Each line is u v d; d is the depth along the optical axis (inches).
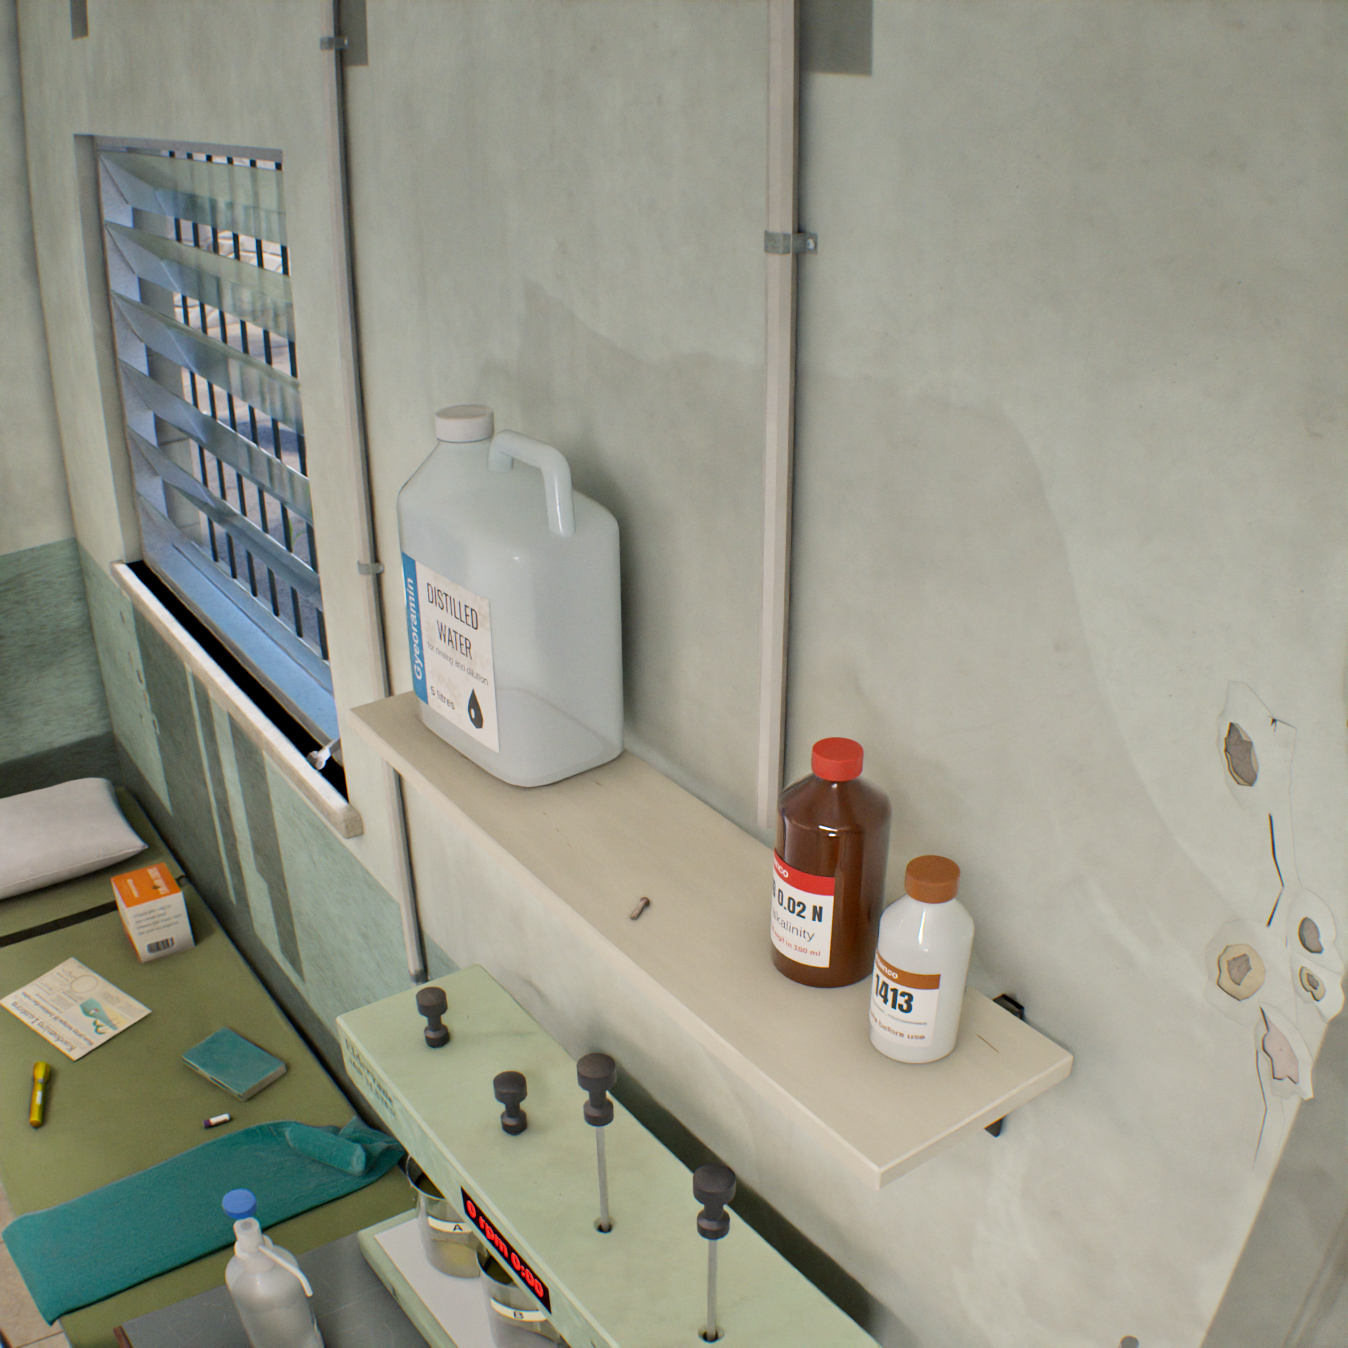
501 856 43.42
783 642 41.26
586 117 42.47
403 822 72.92
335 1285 60.22
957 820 37.77
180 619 104.13
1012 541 33.30
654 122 39.76
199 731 107.65
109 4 82.86
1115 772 32.56
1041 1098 37.83
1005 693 34.95
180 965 112.74
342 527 69.18
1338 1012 28.53
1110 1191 36.34
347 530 68.71
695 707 47.01
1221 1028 31.66
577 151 43.42
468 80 47.66
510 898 64.61
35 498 128.41
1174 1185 34.18
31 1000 107.54
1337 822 27.56
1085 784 33.48
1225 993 31.10
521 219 47.37
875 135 32.83
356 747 76.53
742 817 46.54
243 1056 101.63
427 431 58.08
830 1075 34.00
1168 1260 34.98
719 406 41.29
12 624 131.69
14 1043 102.65
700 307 40.64
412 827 72.72
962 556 34.86
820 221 35.41
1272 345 25.77
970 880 37.98
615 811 45.21
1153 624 30.42
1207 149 25.48
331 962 94.35
